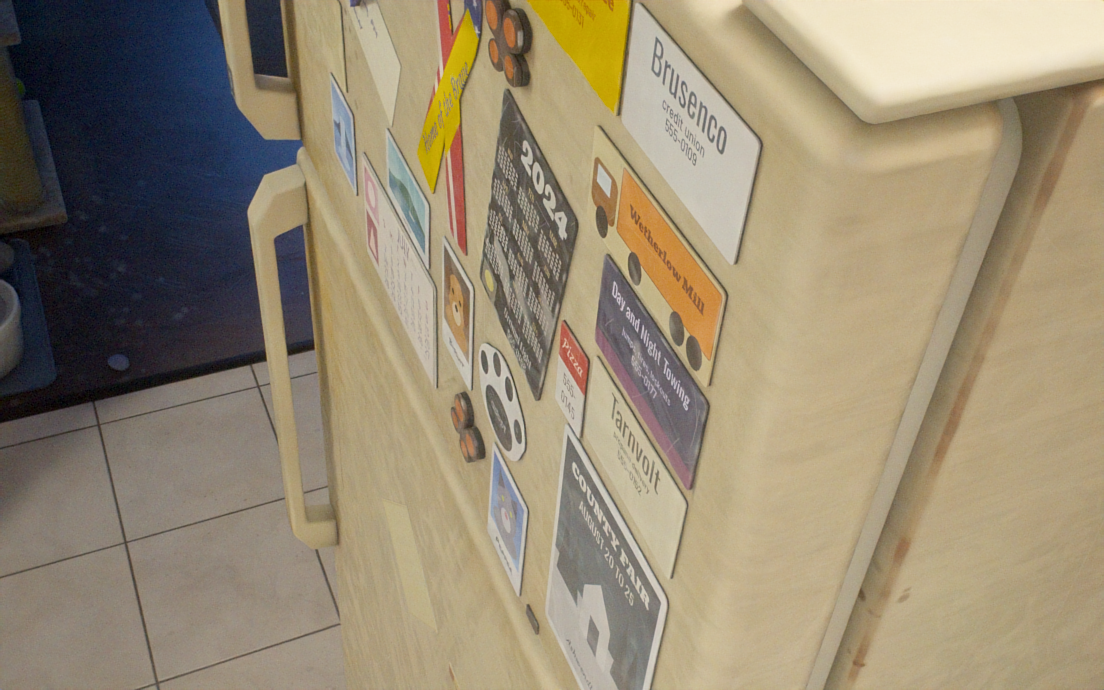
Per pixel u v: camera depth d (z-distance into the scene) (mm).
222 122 3256
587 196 502
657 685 559
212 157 3143
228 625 2176
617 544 560
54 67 3366
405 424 935
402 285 829
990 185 388
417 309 805
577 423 572
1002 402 456
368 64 781
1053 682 684
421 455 908
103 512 2326
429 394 840
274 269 1131
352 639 1505
